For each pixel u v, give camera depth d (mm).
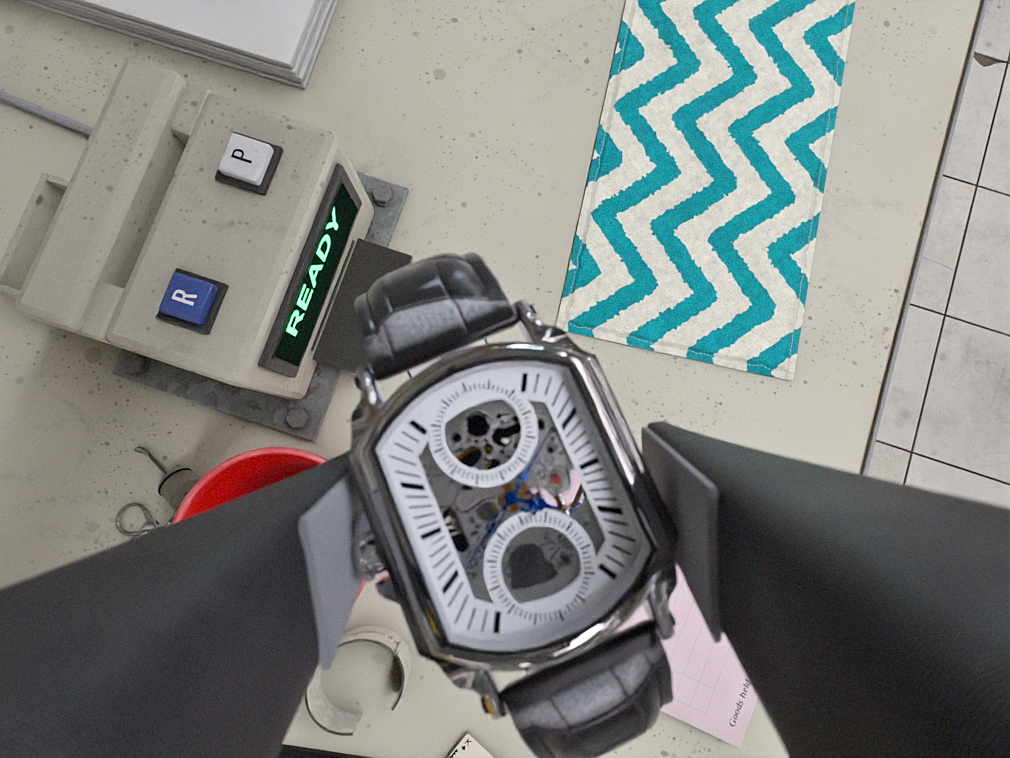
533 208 441
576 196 442
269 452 319
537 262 435
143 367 411
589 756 85
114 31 453
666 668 85
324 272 356
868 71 459
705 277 433
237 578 57
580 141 448
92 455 413
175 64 450
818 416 424
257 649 57
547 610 82
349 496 87
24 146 440
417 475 85
